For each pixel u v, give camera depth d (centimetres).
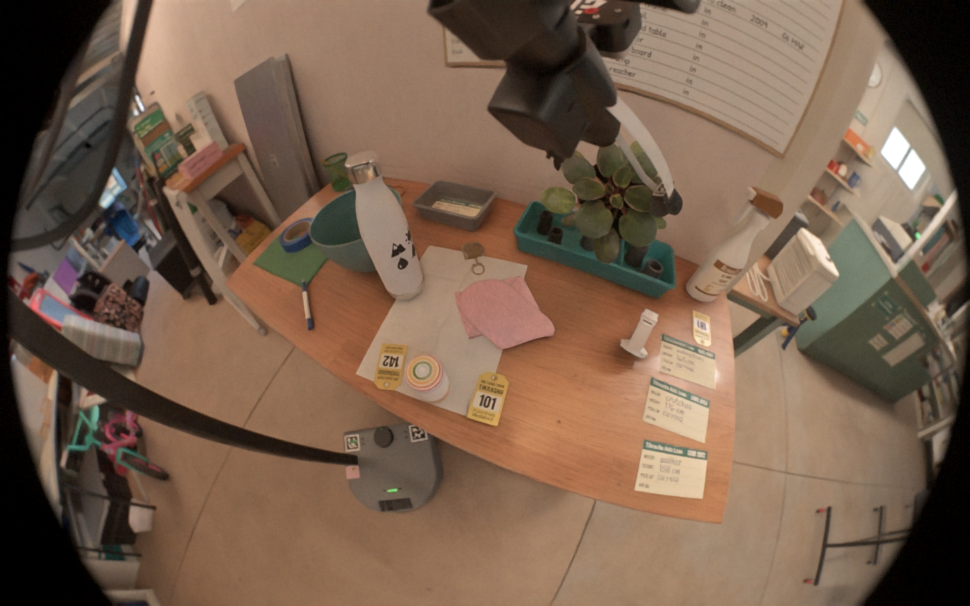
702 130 31.5
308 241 55.1
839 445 63.6
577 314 44.1
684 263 51.4
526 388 37.1
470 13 6.0
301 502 77.2
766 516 59.5
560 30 7.5
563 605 56.8
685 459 28.9
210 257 82.6
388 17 34.0
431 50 39.1
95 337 60.4
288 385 107.9
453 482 87.8
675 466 28.6
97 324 66.1
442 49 38.4
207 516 60.9
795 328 103.7
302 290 46.4
